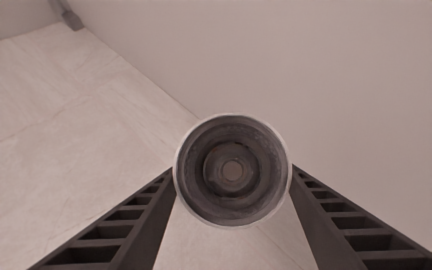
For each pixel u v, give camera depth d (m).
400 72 0.140
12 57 0.417
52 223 0.286
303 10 0.156
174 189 0.149
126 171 0.318
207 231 0.280
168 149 0.333
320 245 0.102
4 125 0.353
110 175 0.315
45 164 0.323
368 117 0.170
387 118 0.161
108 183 0.310
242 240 0.275
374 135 0.175
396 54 0.136
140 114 0.362
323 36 0.157
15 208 0.295
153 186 0.133
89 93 0.381
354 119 0.178
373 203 0.216
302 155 0.243
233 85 0.252
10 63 0.410
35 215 0.291
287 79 0.198
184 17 0.242
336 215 0.102
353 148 0.194
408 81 0.139
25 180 0.312
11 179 0.313
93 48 0.431
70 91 0.383
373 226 0.098
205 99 0.310
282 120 0.232
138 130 0.348
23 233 0.281
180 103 0.370
